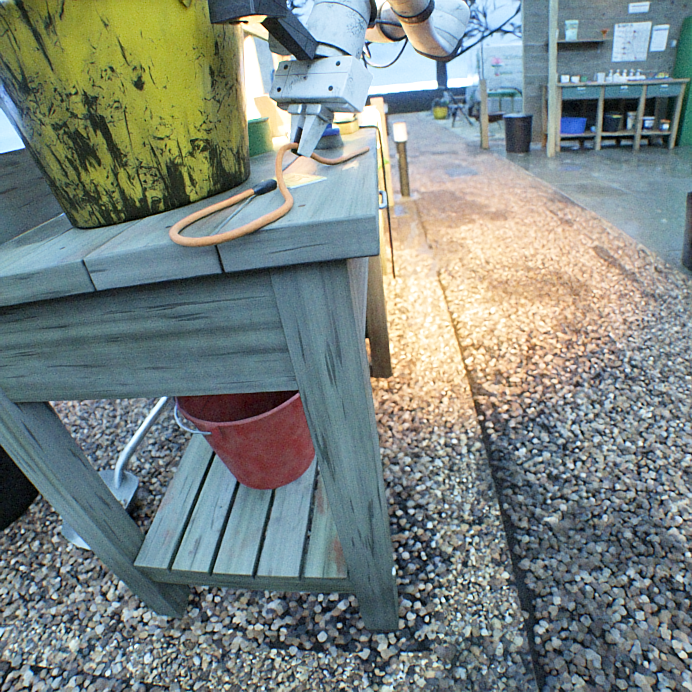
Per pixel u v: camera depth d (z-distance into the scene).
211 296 0.391
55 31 0.308
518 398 1.316
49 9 0.298
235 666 0.750
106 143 0.380
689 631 0.657
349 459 0.484
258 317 0.400
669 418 1.114
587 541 0.862
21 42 0.311
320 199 0.371
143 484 1.224
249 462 0.767
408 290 2.099
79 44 0.319
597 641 0.679
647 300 1.692
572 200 3.105
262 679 0.724
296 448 0.798
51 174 0.411
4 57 0.321
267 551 0.713
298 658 0.751
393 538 0.967
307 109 0.446
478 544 0.921
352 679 0.707
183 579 0.743
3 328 0.433
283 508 0.793
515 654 0.696
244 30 1.568
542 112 5.248
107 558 0.707
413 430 1.276
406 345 1.680
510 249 2.367
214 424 0.684
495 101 9.670
